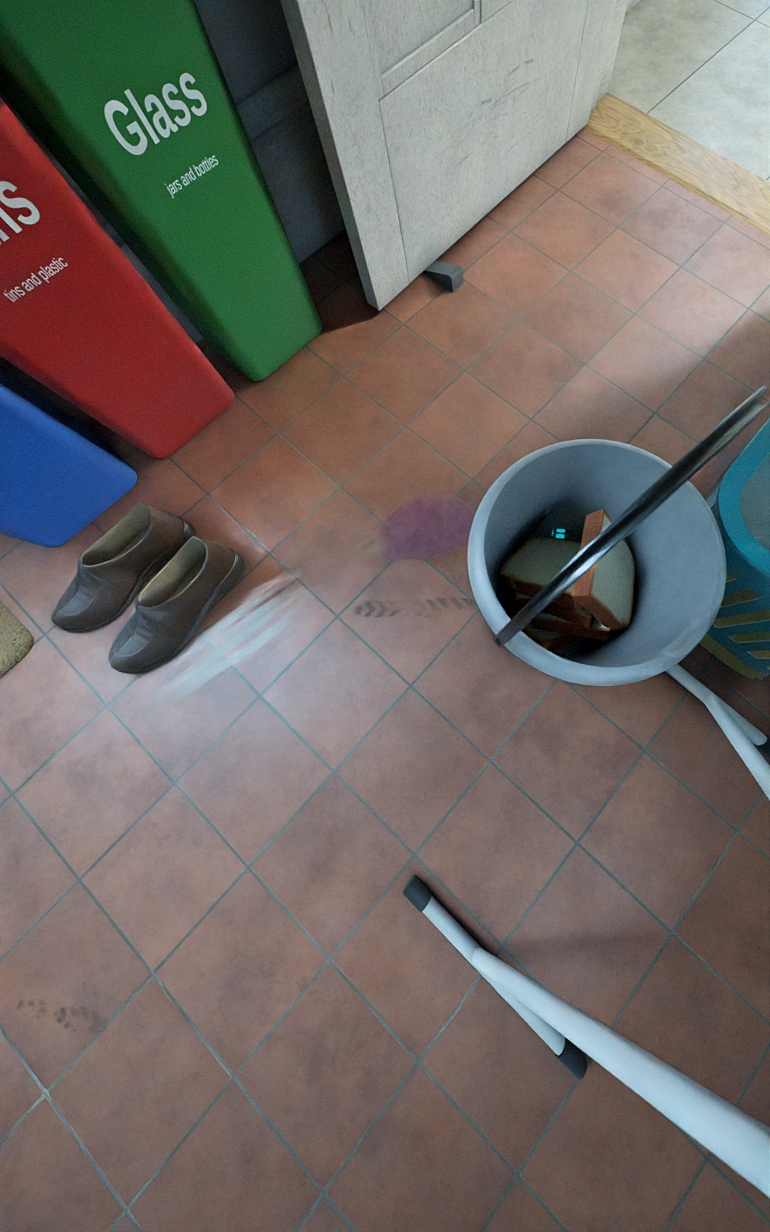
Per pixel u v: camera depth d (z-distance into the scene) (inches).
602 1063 9.44
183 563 21.83
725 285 29.28
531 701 21.99
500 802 20.74
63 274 16.58
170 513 22.63
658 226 30.67
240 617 23.04
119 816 20.48
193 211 18.42
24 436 19.11
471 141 25.31
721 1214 16.90
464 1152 17.34
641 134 32.95
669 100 34.24
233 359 25.11
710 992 18.80
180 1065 18.02
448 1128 17.54
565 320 28.41
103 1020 18.40
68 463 21.29
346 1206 16.89
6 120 13.33
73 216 15.76
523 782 20.98
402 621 23.04
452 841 20.29
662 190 31.61
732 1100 17.83
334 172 20.82
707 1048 18.28
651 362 27.57
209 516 24.57
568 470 14.82
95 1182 17.03
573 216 30.87
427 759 21.23
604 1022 18.49
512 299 28.85
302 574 23.70
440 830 20.41
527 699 22.02
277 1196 16.96
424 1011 18.56
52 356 17.99
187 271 19.75
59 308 17.15
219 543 24.14
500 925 19.41
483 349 27.76
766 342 28.04
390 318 28.37
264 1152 17.30
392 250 25.75
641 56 35.67
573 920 19.48
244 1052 18.15
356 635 22.83
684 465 6.83
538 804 20.73
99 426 26.08
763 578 14.52
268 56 21.78
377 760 21.20
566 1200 16.98
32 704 21.80
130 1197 16.92
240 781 20.91
